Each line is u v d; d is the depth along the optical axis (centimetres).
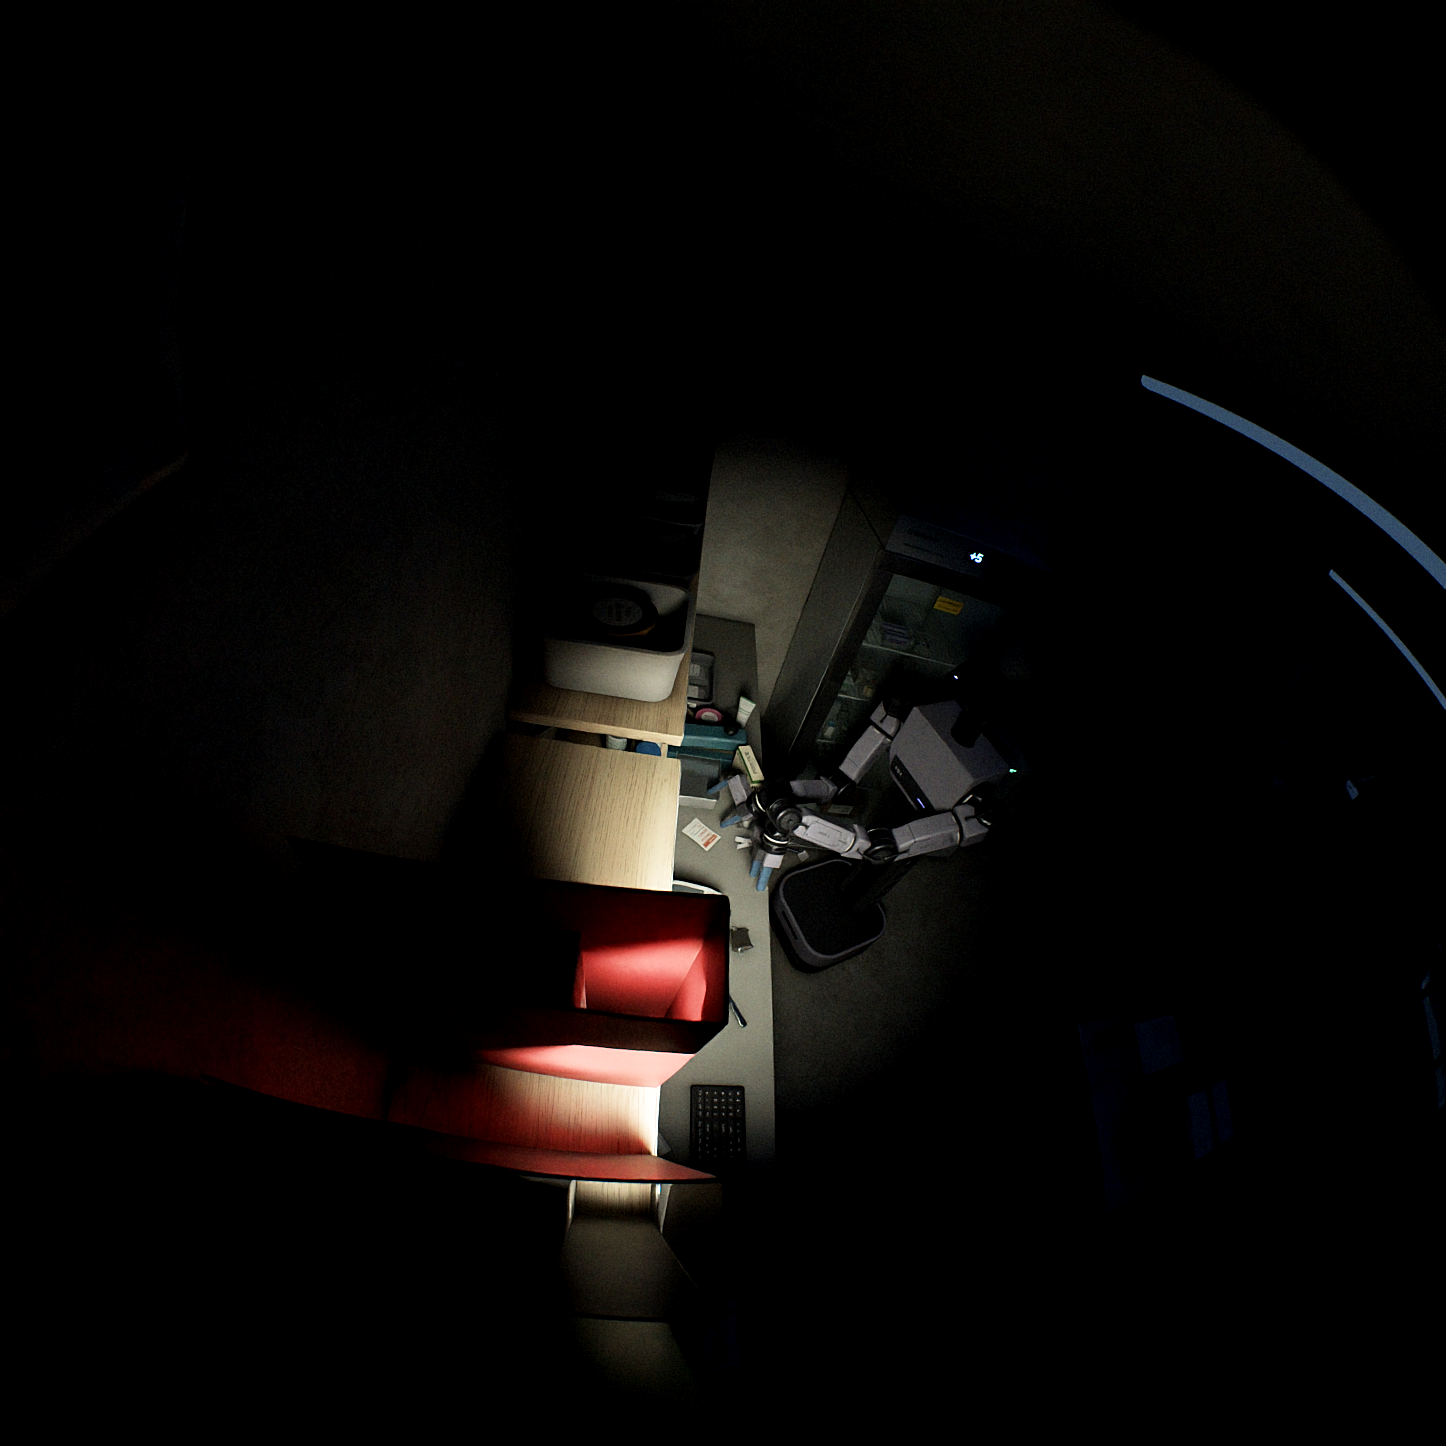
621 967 31.7
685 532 95.0
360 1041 30.4
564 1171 15.6
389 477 26.5
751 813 144.7
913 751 147.8
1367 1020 105.3
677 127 43.4
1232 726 258.2
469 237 21.8
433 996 19.9
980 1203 141.8
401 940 20.0
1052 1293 115.4
